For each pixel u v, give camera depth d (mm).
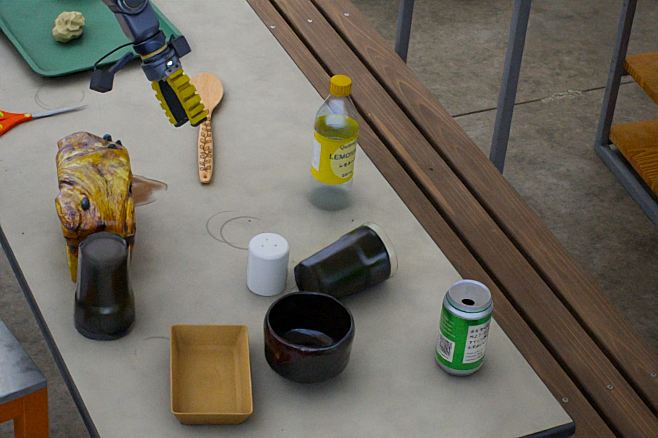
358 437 2132
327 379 2170
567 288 2861
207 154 2574
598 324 2791
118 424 2117
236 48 2854
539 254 2930
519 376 2248
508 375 2248
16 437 2417
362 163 2613
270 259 2300
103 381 2178
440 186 3069
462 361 2213
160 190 2517
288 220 2482
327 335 2241
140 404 2149
